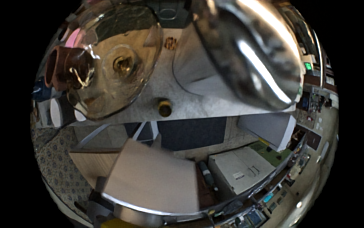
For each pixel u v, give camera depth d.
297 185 1.503
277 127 0.749
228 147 1.609
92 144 1.078
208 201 0.747
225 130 1.470
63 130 0.628
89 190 0.841
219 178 1.149
